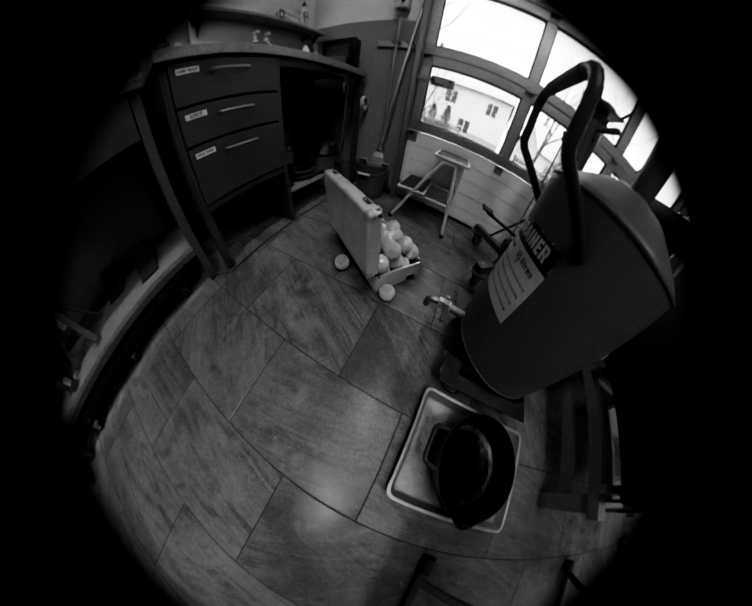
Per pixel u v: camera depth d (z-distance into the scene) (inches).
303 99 38.34
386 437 19.46
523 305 11.58
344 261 31.13
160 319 21.22
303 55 15.83
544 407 22.73
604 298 5.62
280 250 34.20
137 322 16.08
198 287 26.50
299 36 20.28
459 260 40.56
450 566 10.66
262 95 16.55
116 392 11.61
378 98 36.07
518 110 22.06
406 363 24.99
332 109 42.50
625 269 4.02
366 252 23.01
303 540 11.66
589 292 6.46
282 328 25.14
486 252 45.73
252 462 15.23
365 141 47.86
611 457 11.57
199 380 18.43
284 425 18.41
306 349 24.05
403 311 29.79
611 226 4.20
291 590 7.67
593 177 5.01
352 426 19.70
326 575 9.63
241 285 28.20
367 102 37.15
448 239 45.17
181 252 19.89
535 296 10.40
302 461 16.63
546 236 8.88
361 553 11.71
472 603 6.90
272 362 22.23
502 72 17.57
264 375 21.10
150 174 14.36
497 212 43.13
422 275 35.30
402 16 15.73
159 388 15.66
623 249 3.86
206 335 22.10
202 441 14.57
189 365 19.02
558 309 8.76
